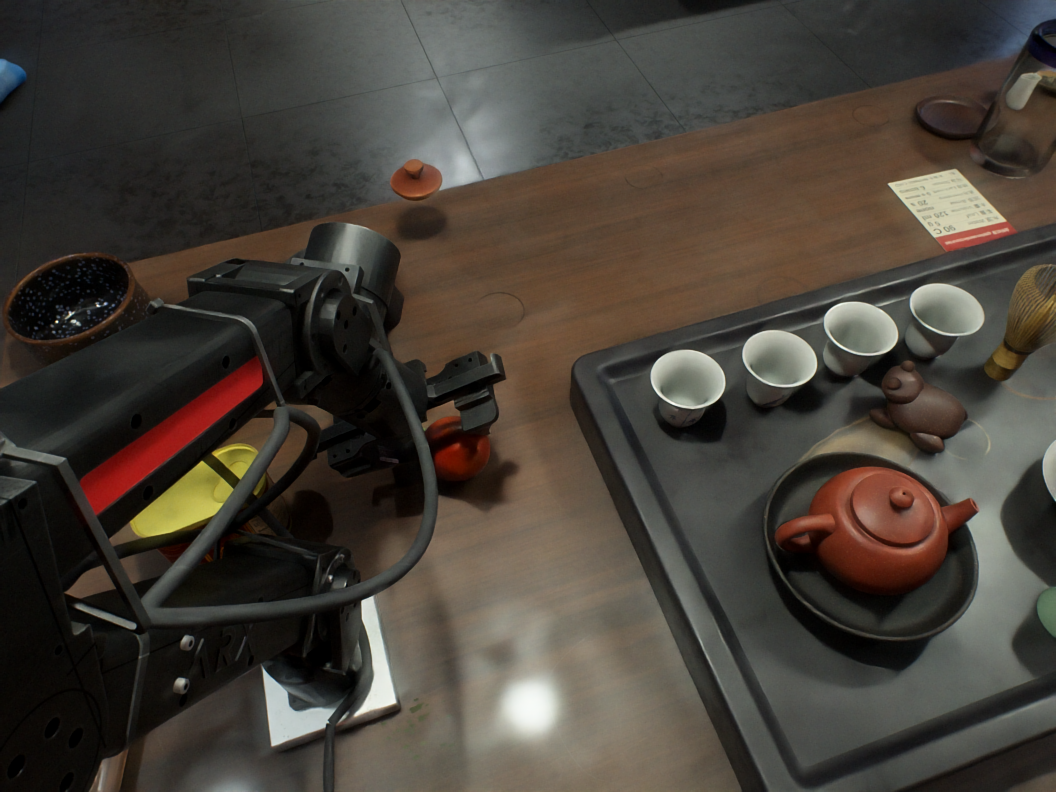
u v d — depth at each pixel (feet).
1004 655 1.739
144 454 0.913
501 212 2.885
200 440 1.024
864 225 2.781
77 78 7.830
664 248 2.743
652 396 2.197
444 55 7.889
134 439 0.886
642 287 2.632
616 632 1.927
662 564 1.854
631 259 2.715
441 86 7.557
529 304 2.601
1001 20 7.944
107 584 2.046
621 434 2.076
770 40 7.865
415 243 2.798
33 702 0.708
